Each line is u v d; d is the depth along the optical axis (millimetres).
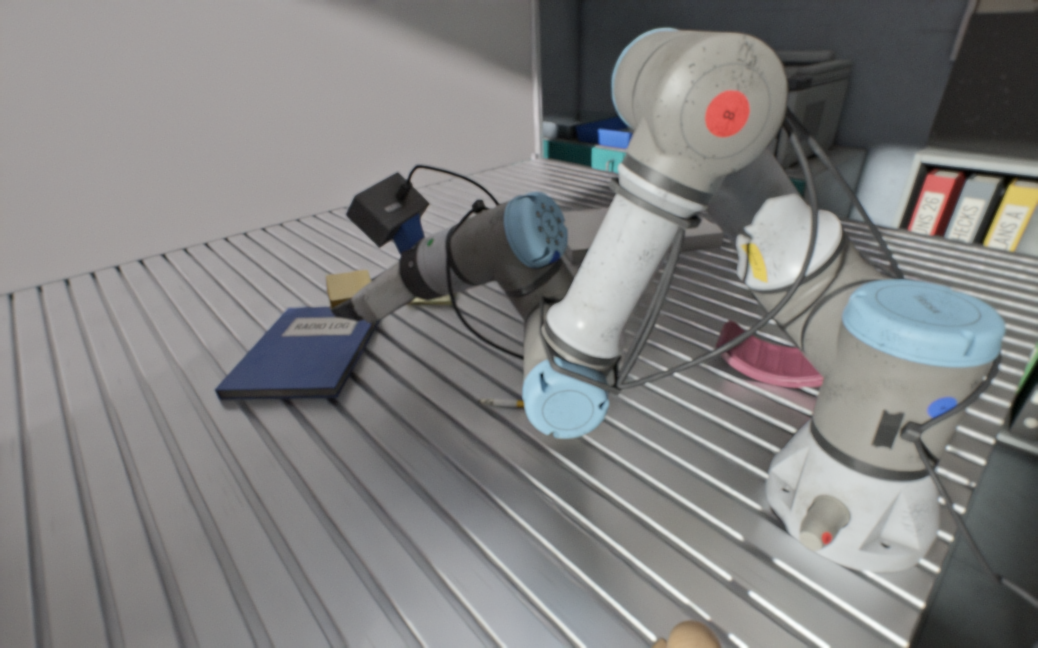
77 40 874
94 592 416
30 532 480
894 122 1608
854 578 399
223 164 1085
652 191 305
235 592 423
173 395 641
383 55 1230
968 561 1194
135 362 733
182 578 423
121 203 992
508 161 1607
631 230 324
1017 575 1160
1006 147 1296
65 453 559
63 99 888
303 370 648
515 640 370
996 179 1346
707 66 267
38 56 850
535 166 1579
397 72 1268
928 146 1421
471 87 1424
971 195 1327
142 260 1109
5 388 670
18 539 464
